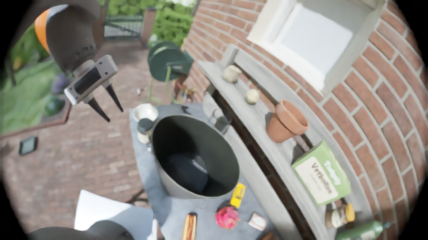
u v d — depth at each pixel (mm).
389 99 132
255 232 442
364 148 226
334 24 312
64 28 78
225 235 405
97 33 2216
